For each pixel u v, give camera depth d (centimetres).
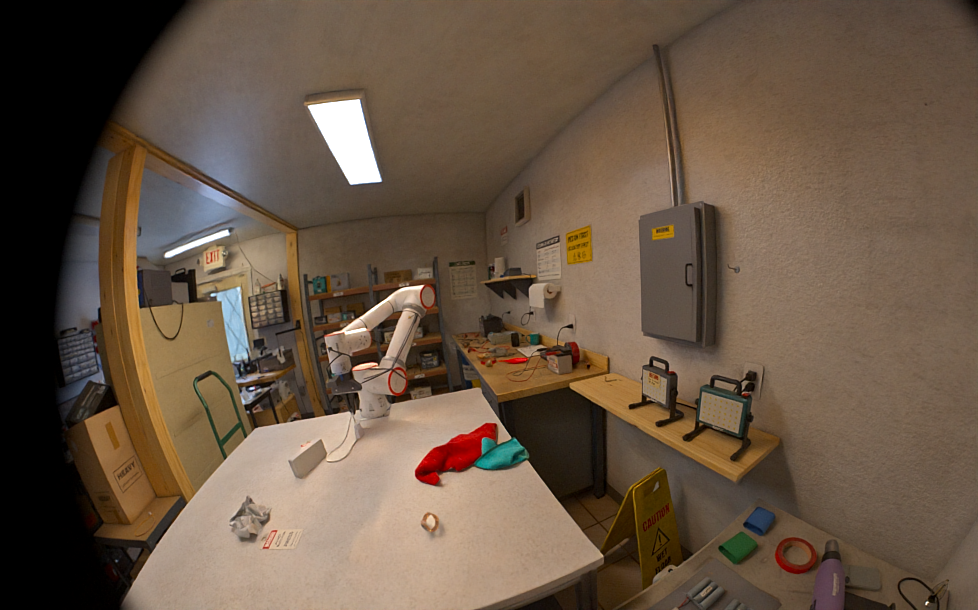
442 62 79.7
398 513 55.8
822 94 43.6
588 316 171.1
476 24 62.2
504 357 198.2
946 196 26.8
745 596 42.4
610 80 107.5
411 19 50.7
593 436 171.9
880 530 46.6
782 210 66.9
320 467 68.0
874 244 46.7
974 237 23.3
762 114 61.4
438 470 74.6
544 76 102.5
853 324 55.7
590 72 101.0
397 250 310.7
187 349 73.8
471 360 194.0
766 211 71.4
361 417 104.3
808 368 69.0
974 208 21.4
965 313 28.8
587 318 172.4
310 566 34.3
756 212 74.4
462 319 371.2
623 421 156.2
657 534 110.1
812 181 56.5
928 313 37.4
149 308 42.7
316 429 91.8
